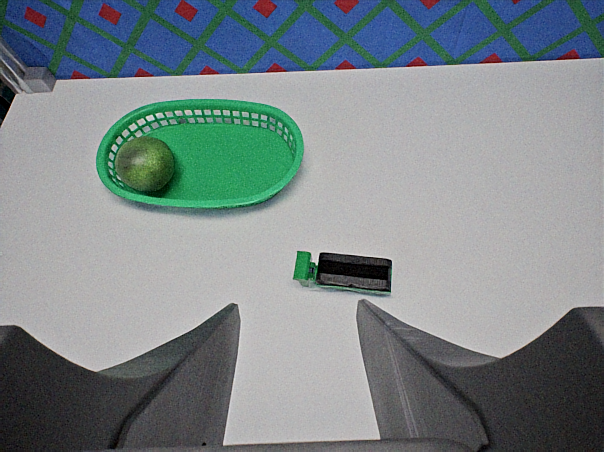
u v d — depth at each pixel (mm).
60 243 504
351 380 405
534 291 430
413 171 509
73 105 611
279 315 440
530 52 562
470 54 568
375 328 120
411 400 89
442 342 93
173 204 476
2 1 525
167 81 617
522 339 409
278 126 539
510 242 456
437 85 569
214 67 605
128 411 62
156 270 477
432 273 447
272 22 534
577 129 517
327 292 448
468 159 510
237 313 147
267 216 497
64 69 620
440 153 518
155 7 522
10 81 609
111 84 624
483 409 59
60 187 543
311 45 564
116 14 533
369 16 522
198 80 613
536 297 427
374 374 126
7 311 469
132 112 548
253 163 534
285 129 557
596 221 459
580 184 482
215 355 112
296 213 496
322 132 549
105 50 585
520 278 437
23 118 607
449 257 454
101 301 465
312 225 487
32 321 461
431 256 456
